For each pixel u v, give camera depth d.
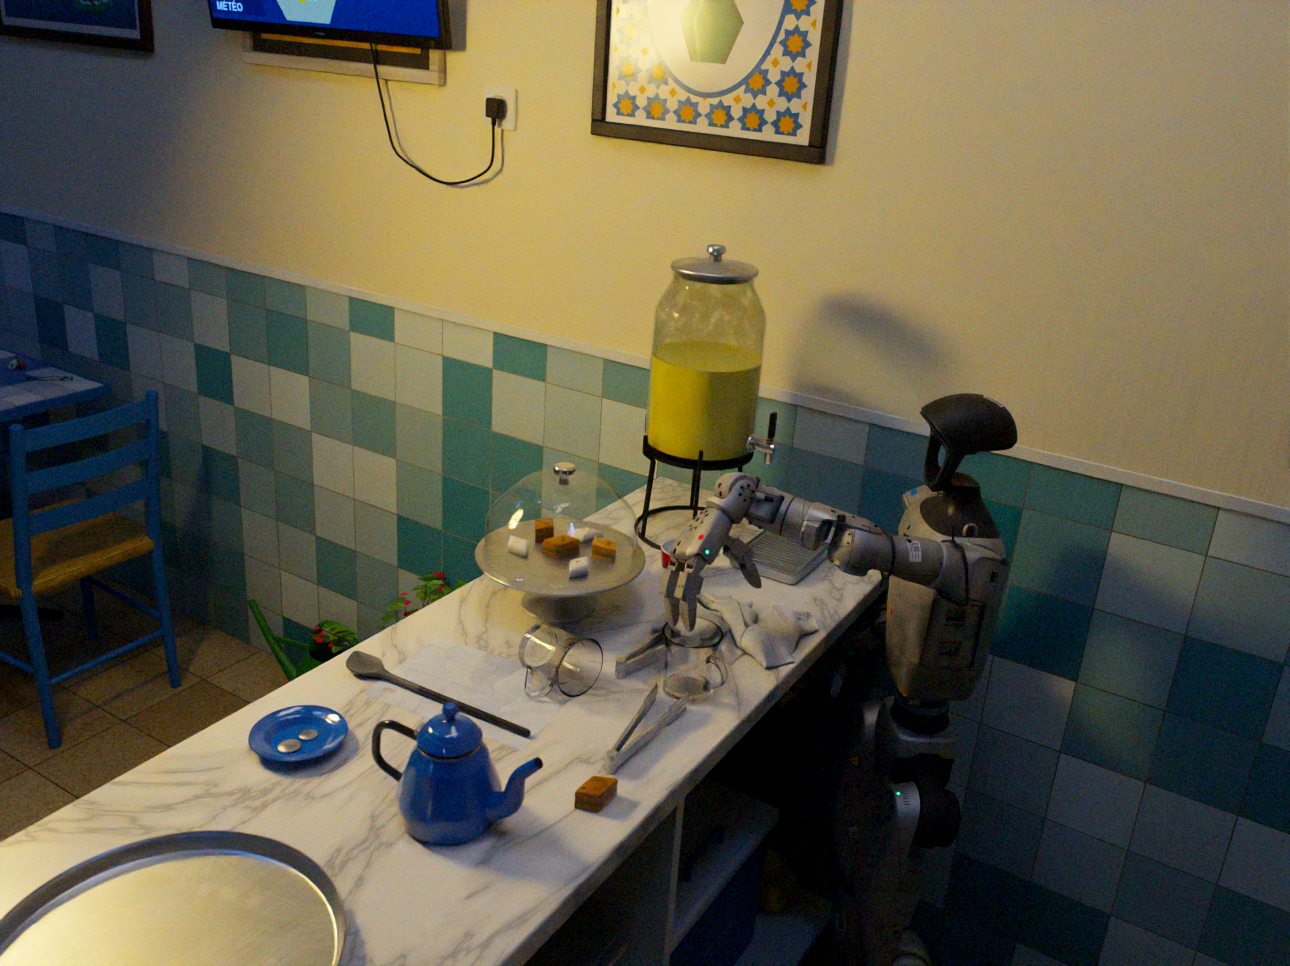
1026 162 1.823
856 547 1.517
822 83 1.942
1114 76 1.723
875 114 1.931
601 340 2.360
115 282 3.194
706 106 2.078
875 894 1.775
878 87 1.916
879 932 1.808
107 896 1.150
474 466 2.649
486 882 1.210
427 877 1.211
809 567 1.957
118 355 3.281
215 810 1.286
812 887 2.364
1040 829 2.128
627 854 1.308
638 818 1.326
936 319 1.971
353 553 2.964
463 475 2.676
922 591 1.669
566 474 1.706
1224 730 1.899
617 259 2.285
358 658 1.591
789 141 2.012
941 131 1.881
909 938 1.872
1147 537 1.881
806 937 2.246
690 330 2.056
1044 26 1.756
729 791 2.182
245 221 2.840
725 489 1.546
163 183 2.968
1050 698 2.048
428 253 2.547
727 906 2.020
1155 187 1.735
